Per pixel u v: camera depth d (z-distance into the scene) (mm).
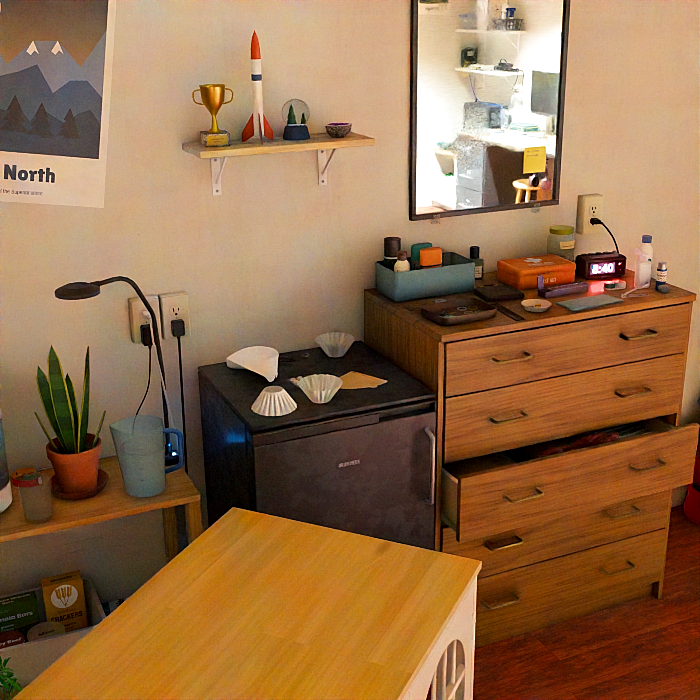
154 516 2790
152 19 2388
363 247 2805
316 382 2453
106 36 2356
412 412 2469
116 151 2446
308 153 2653
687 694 2665
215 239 2619
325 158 2672
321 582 2020
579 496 2684
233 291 2684
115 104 2412
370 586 2004
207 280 2644
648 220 3198
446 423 2534
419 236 2869
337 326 2847
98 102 2392
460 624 2023
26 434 2568
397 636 1848
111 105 2409
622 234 3171
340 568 2068
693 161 3200
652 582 3035
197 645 1829
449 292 2757
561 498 2659
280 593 1985
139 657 1798
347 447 2400
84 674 1755
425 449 2497
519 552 2772
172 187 2530
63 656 1804
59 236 2452
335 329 2848
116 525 2750
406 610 1925
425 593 1978
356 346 2793
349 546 2150
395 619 1898
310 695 1695
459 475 2677
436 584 2008
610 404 2745
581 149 3009
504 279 2855
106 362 2598
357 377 2566
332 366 2646
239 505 2478
